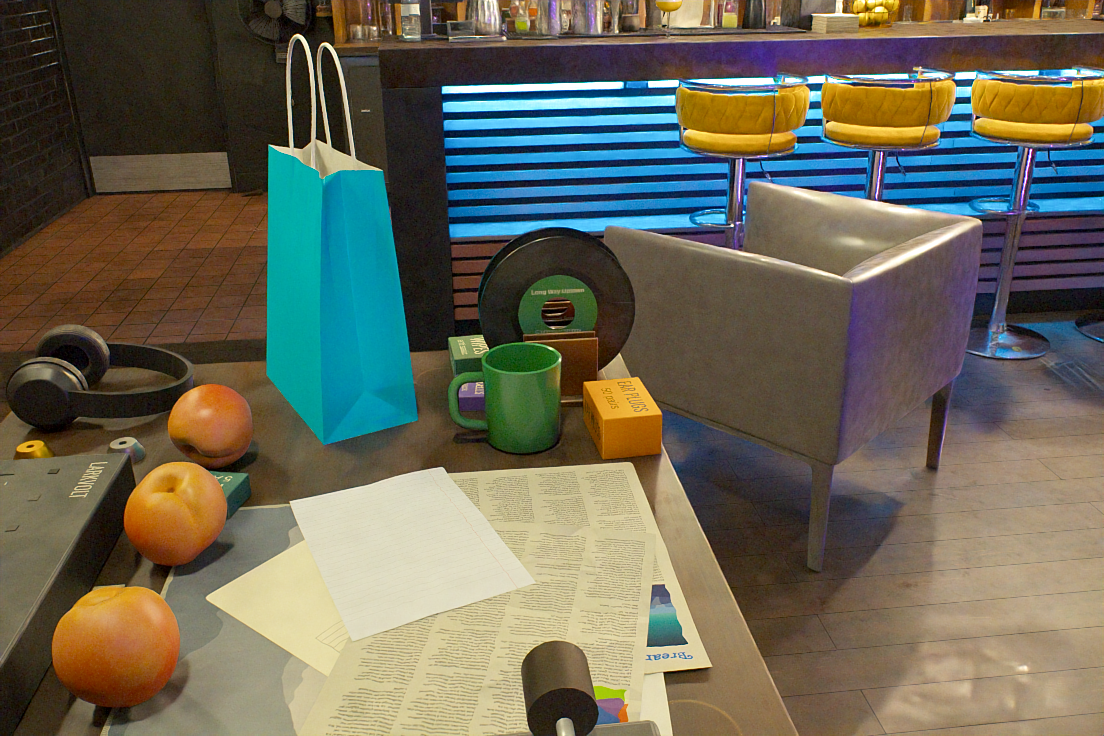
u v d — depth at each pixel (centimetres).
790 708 185.8
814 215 264.1
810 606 214.5
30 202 505.8
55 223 530.9
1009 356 339.9
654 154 353.6
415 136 324.1
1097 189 379.5
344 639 69.7
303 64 569.9
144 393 101.9
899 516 247.9
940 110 301.4
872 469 270.3
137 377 114.0
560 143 348.0
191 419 89.0
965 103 361.6
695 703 63.7
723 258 217.1
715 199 362.9
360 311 97.3
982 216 360.3
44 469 83.7
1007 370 332.1
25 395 98.4
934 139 309.9
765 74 329.4
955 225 235.9
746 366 220.5
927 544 236.1
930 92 296.8
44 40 535.2
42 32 532.9
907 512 249.6
